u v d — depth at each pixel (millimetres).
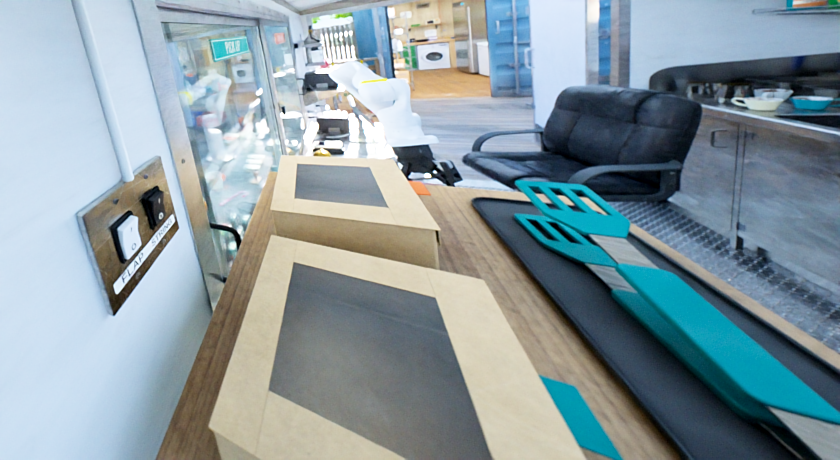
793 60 1461
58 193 200
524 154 1772
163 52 345
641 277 222
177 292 311
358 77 857
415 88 5438
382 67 3979
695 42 1593
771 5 1460
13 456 155
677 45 1623
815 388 175
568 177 1519
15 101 182
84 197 219
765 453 154
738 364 173
